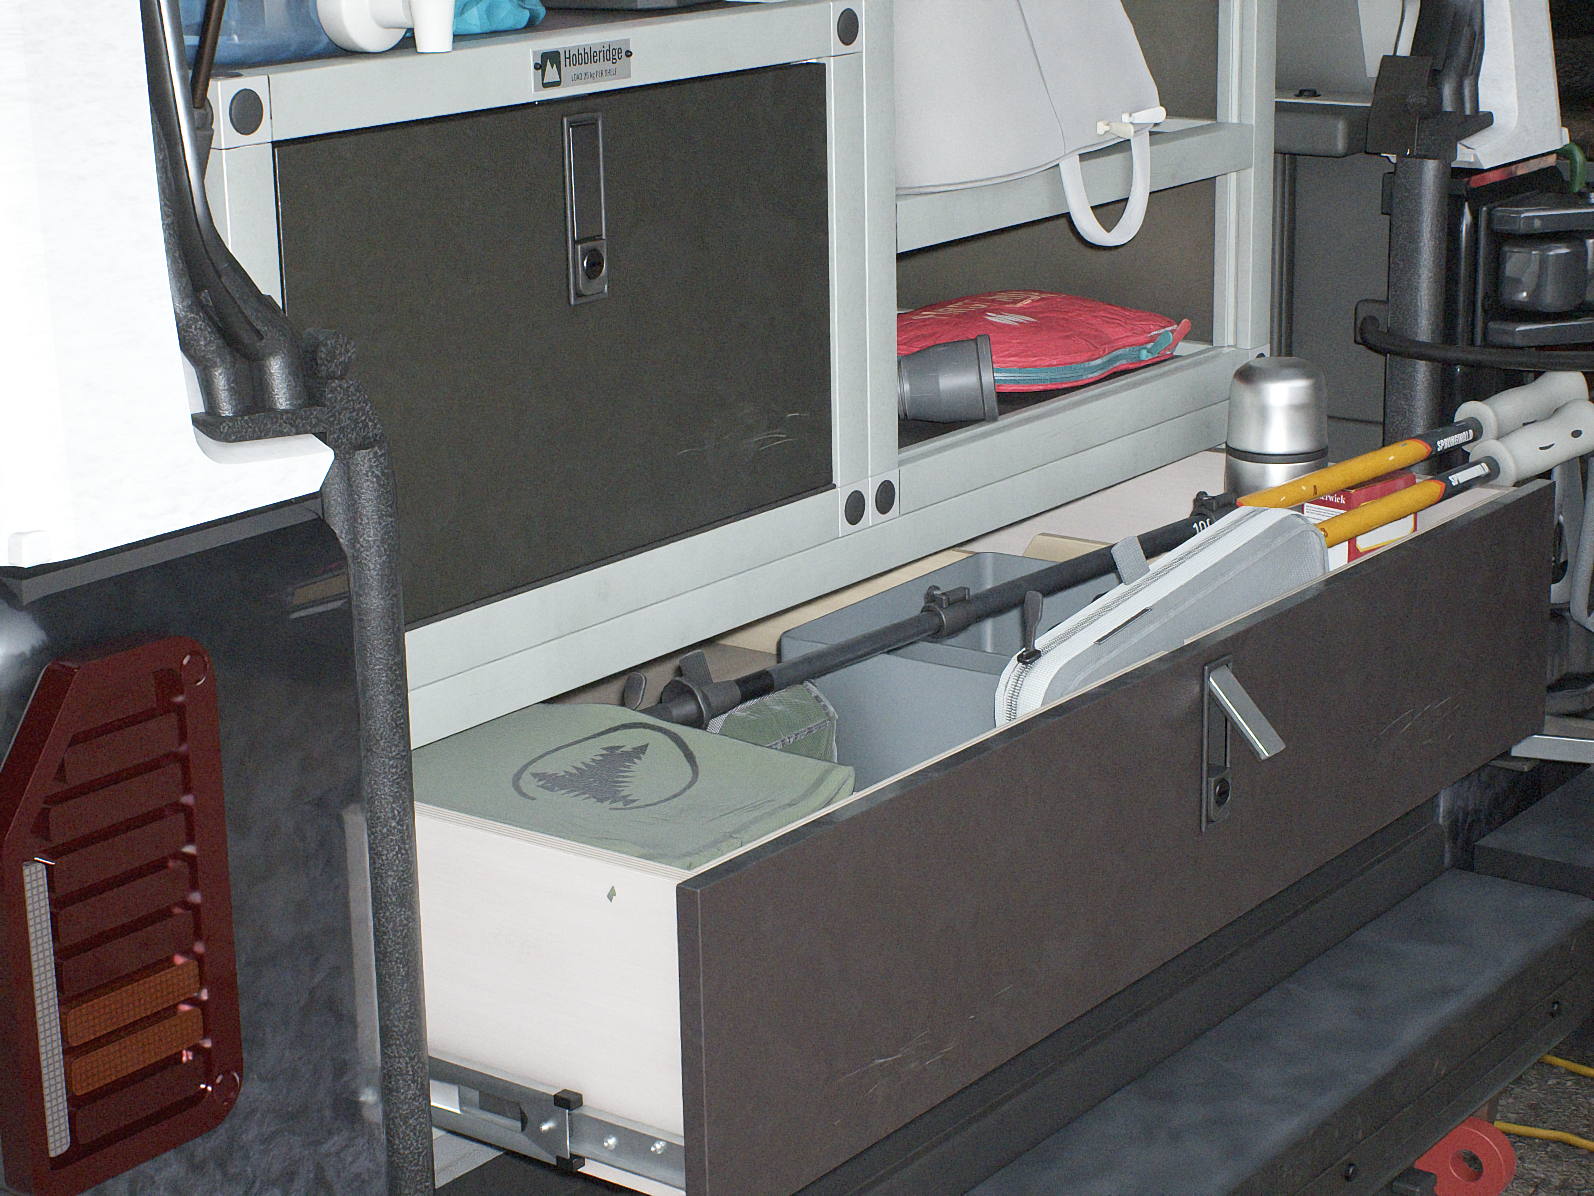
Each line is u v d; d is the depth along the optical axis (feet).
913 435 6.714
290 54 5.114
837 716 6.226
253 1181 4.457
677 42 5.518
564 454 5.442
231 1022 4.263
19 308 3.956
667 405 5.655
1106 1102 6.441
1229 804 5.891
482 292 5.210
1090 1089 6.421
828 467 6.091
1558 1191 10.449
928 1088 5.201
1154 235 7.541
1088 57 6.569
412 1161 4.775
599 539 5.554
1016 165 6.307
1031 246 7.763
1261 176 7.327
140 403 4.104
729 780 5.266
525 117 5.233
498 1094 4.977
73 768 3.979
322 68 4.834
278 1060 4.462
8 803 3.917
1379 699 6.405
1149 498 7.550
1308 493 6.758
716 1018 4.681
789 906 4.793
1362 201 7.813
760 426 5.892
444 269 5.128
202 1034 4.235
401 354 5.075
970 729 6.155
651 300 5.574
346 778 4.490
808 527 6.056
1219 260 7.400
